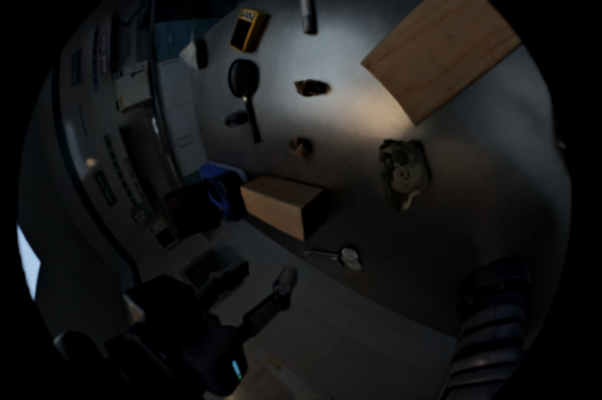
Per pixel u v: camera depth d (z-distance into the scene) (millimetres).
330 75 227
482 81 79
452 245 215
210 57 369
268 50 260
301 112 303
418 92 106
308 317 1487
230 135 506
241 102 394
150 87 1036
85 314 420
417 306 333
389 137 224
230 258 2100
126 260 1716
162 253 2095
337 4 135
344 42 177
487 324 89
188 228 535
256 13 189
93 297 699
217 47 329
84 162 895
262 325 80
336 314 1488
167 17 833
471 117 119
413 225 262
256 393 831
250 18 201
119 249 1593
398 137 214
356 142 266
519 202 91
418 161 193
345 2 126
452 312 252
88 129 808
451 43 54
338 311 1513
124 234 1646
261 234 2437
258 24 216
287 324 1434
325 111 271
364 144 258
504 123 80
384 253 339
